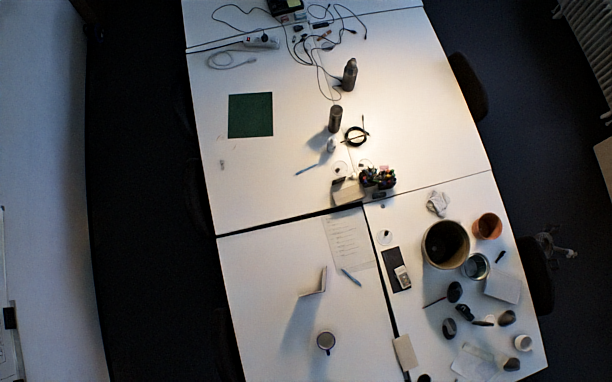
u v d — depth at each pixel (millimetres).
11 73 1969
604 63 2807
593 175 2842
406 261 1971
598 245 2682
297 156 2107
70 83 2758
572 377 2408
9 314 1550
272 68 2255
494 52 3151
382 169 2100
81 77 2968
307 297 1935
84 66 3048
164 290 2637
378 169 2102
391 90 2230
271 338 1880
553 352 2471
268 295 1939
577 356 2451
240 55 2282
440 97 2218
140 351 2517
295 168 2089
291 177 2076
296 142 2129
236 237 2019
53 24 2540
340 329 1890
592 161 2876
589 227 2723
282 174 2081
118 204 2806
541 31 3230
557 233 2717
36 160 2158
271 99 2197
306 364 1844
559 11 3180
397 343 1855
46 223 2152
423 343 1856
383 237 2004
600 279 2607
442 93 2226
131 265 2684
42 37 2368
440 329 1873
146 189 2836
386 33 2340
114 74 3114
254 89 2218
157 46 3180
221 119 2170
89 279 2535
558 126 2961
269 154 2111
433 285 1935
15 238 1809
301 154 2110
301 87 2219
